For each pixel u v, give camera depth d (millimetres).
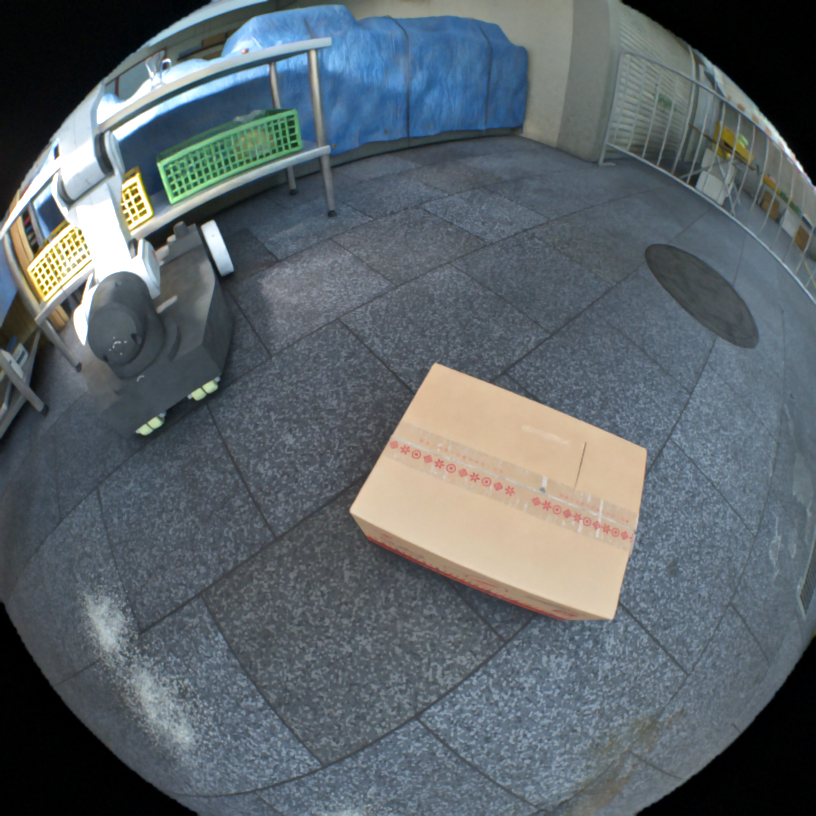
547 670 447
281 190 1404
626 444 470
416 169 1494
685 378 780
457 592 530
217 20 1628
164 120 751
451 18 1062
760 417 711
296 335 840
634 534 569
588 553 389
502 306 898
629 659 436
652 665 420
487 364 788
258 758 334
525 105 1845
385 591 531
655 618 472
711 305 981
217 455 660
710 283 1074
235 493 617
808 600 349
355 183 1392
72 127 178
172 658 423
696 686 363
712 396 749
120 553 522
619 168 1899
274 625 489
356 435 689
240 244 1119
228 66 482
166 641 440
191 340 611
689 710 331
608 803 221
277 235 1134
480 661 464
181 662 422
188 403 730
